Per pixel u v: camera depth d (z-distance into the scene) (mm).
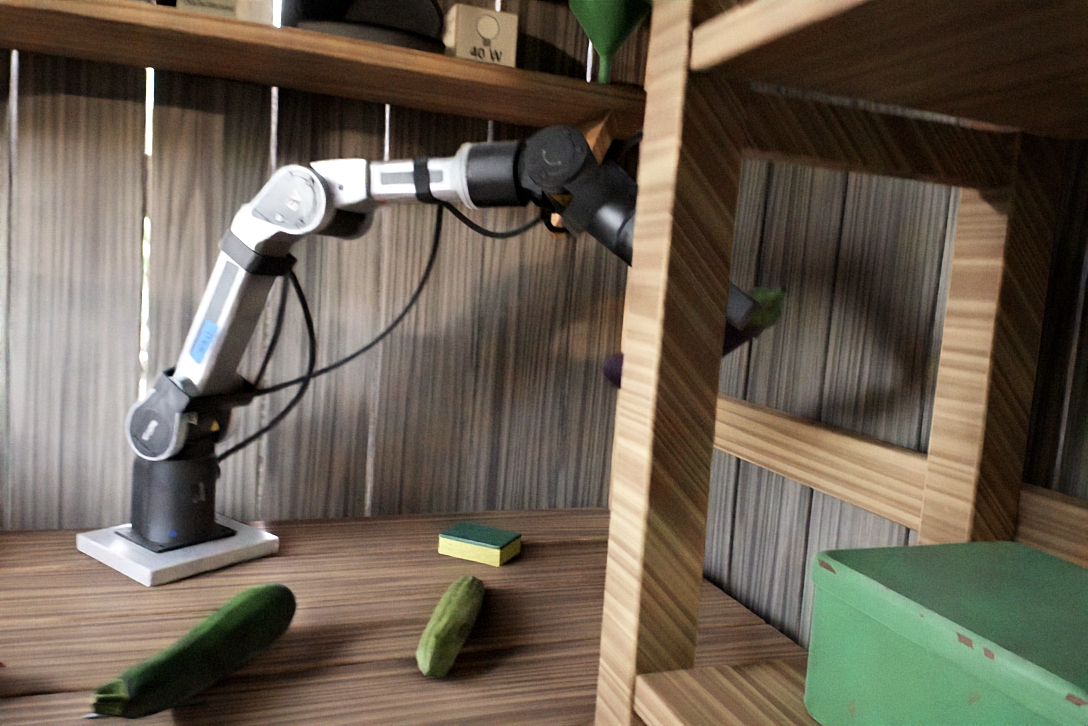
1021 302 561
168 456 840
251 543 881
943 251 703
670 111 464
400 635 728
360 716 596
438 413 1076
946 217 700
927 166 530
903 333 736
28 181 887
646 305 482
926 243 715
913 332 725
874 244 773
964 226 582
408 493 1075
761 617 917
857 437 755
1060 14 324
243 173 961
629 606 491
